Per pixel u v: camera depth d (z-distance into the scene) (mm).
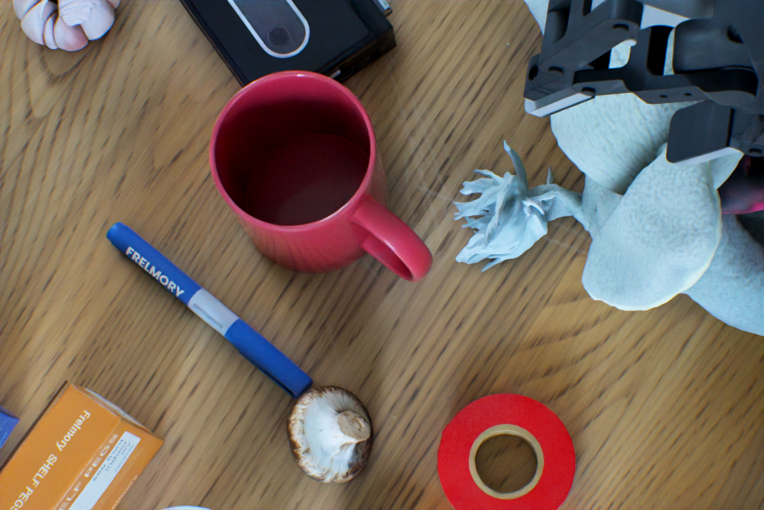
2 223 864
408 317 836
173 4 885
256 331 832
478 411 804
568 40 513
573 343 826
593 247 691
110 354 843
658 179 642
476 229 844
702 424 812
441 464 800
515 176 812
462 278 838
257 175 856
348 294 841
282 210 850
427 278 840
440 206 848
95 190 864
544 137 852
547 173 848
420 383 827
